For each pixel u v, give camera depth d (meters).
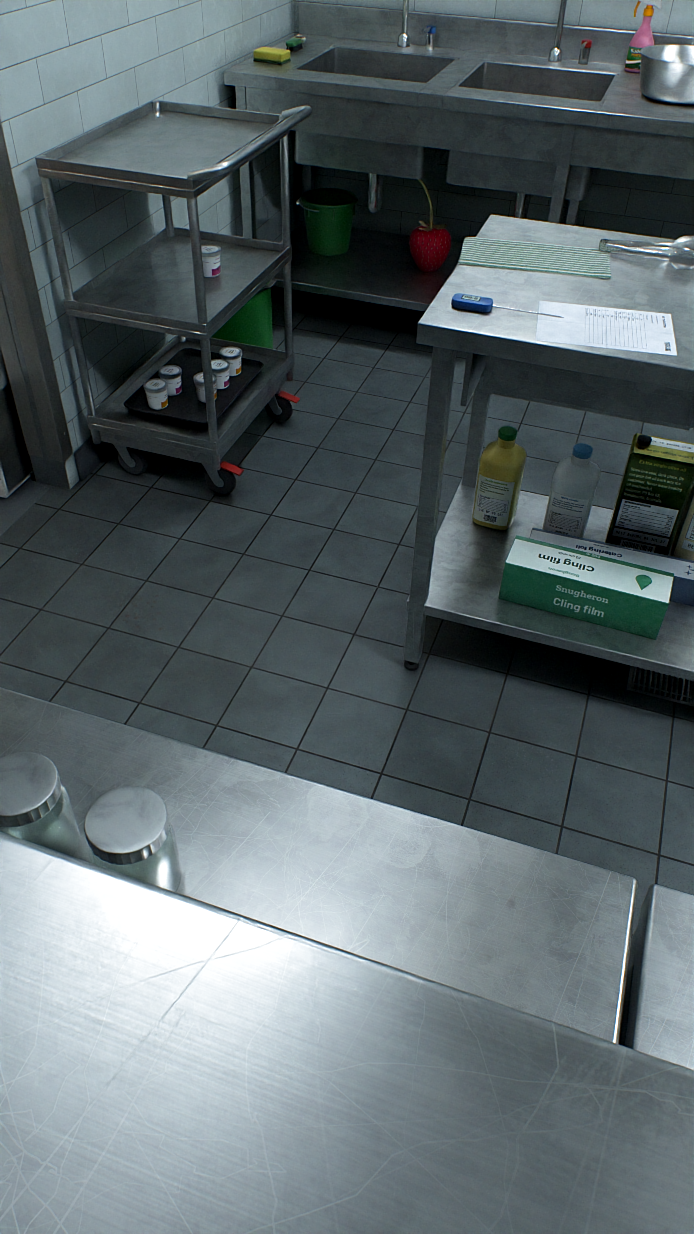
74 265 2.480
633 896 0.762
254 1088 0.155
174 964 0.171
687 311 1.636
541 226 1.942
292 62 3.052
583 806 1.915
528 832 1.864
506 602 2.061
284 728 2.056
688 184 3.323
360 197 3.755
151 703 2.103
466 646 2.267
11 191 2.168
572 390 1.692
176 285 2.523
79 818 0.806
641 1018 0.686
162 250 2.710
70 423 2.647
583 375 1.666
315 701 2.119
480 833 0.804
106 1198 0.143
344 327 3.597
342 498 2.728
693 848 1.844
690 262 1.759
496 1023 0.164
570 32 3.122
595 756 2.016
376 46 3.274
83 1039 0.161
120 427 2.606
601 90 3.073
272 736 2.038
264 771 0.850
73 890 0.182
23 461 2.704
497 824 1.877
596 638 1.980
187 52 2.762
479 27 3.202
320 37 3.370
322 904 0.750
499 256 1.804
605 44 3.111
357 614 2.346
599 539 2.244
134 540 2.554
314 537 2.583
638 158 2.729
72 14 2.225
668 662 1.930
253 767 0.853
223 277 2.571
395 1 3.257
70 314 2.405
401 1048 0.161
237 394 2.737
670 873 1.800
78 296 2.434
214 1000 0.166
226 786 0.836
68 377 2.581
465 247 1.832
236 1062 0.158
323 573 2.465
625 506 2.095
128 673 2.172
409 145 3.010
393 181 3.669
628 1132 0.151
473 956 0.719
